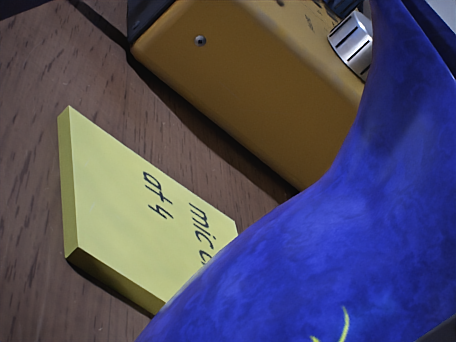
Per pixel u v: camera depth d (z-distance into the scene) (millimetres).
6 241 313
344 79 494
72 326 308
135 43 476
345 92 491
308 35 503
